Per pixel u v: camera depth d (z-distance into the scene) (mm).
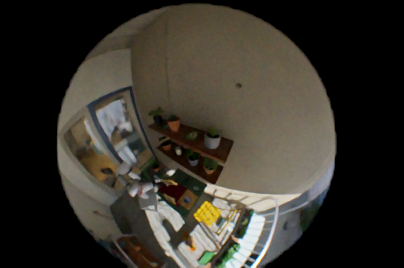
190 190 1017
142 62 510
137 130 2198
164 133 620
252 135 423
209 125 582
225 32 116
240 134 473
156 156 2160
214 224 992
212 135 460
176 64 401
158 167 1884
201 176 665
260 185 567
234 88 337
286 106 201
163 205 995
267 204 621
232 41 150
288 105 190
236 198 972
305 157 183
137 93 961
